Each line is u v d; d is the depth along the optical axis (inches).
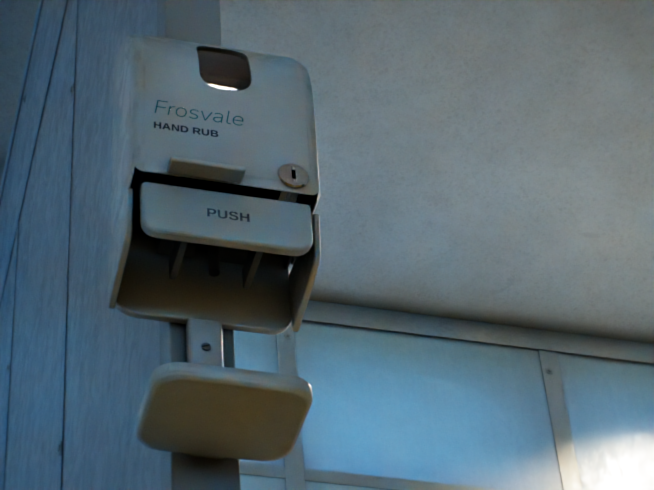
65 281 90.99
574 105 144.38
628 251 157.06
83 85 95.35
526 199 151.62
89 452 75.18
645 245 156.66
